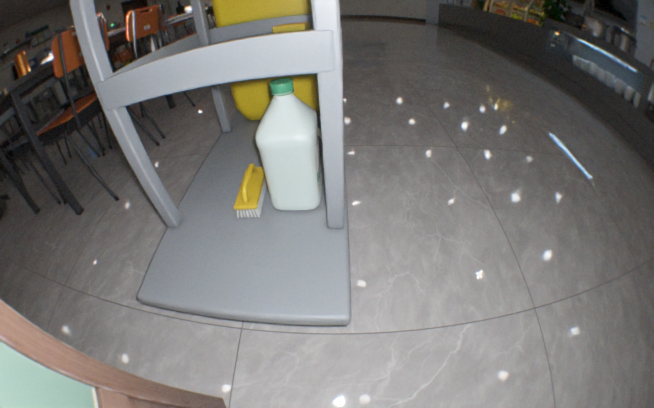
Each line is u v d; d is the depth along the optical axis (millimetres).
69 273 685
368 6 6359
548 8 2090
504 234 706
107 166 1231
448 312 559
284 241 568
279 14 686
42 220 931
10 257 724
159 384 263
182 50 615
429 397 416
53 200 1058
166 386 277
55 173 762
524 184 867
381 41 3126
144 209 920
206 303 464
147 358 499
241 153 844
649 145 847
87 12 233
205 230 605
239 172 766
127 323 568
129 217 892
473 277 618
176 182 1030
